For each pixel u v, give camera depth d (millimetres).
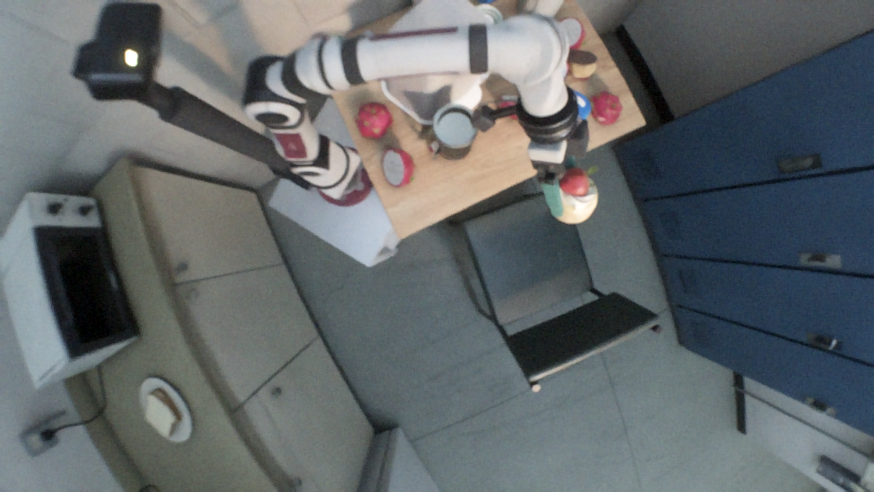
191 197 917
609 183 1525
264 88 283
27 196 379
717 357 1212
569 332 812
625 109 780
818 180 501
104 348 508
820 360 594
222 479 659
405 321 1550
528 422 1579
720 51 929
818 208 526
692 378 1579
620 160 1490
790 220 645
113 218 627
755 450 1622
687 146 988
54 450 423
